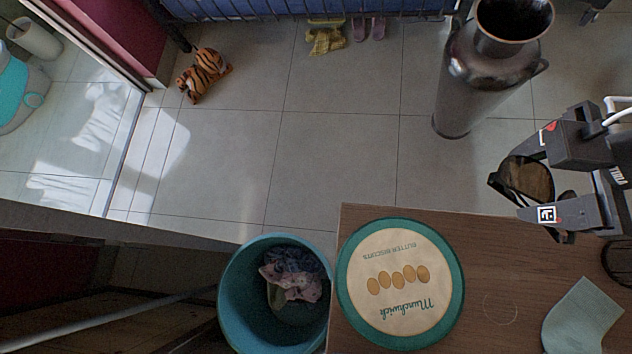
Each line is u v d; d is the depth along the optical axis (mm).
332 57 1623
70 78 1862
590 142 268
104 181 1599
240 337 975
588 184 1247
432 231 459
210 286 1129
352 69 1582
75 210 1572
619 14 1454
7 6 1777
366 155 1427
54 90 1851
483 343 462
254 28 1765
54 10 1191
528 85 1414
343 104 1528
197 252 1406
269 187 1453
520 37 910
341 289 454
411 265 449
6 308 1000
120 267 1440
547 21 798
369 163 1413
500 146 1347
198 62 1583
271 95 1608
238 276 1083
